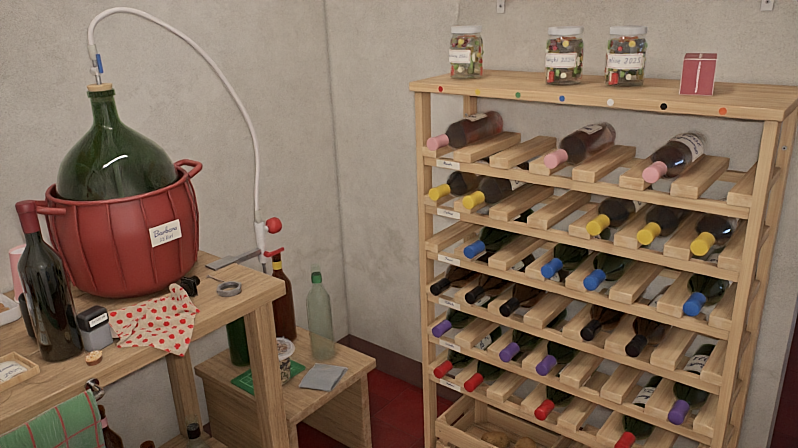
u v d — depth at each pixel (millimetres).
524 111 1714
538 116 1692
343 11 2008
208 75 1760
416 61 1888
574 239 1436
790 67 1304
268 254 1619
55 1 1416
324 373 1806
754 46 1333
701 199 1240
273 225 1631
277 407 1548
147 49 1607
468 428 2074
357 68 2042
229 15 1776
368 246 2258
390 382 2347
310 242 2207
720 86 1334
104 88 1315
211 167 1826
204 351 1933
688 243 1305
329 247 2289
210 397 1894
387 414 2173
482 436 1973
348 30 2018
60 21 1432
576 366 1595
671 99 1220
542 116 1685
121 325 1270
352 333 2462
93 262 1312
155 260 1349
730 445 1581
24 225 1087
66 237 1302
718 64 1385
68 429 1032
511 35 1672
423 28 1838
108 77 1542
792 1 1269
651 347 1662
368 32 1970
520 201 1594
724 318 1274
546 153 1670
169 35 1646
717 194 1467
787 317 1451
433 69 1859
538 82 1487
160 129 1677
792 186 1366
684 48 1418
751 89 1286
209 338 1938
